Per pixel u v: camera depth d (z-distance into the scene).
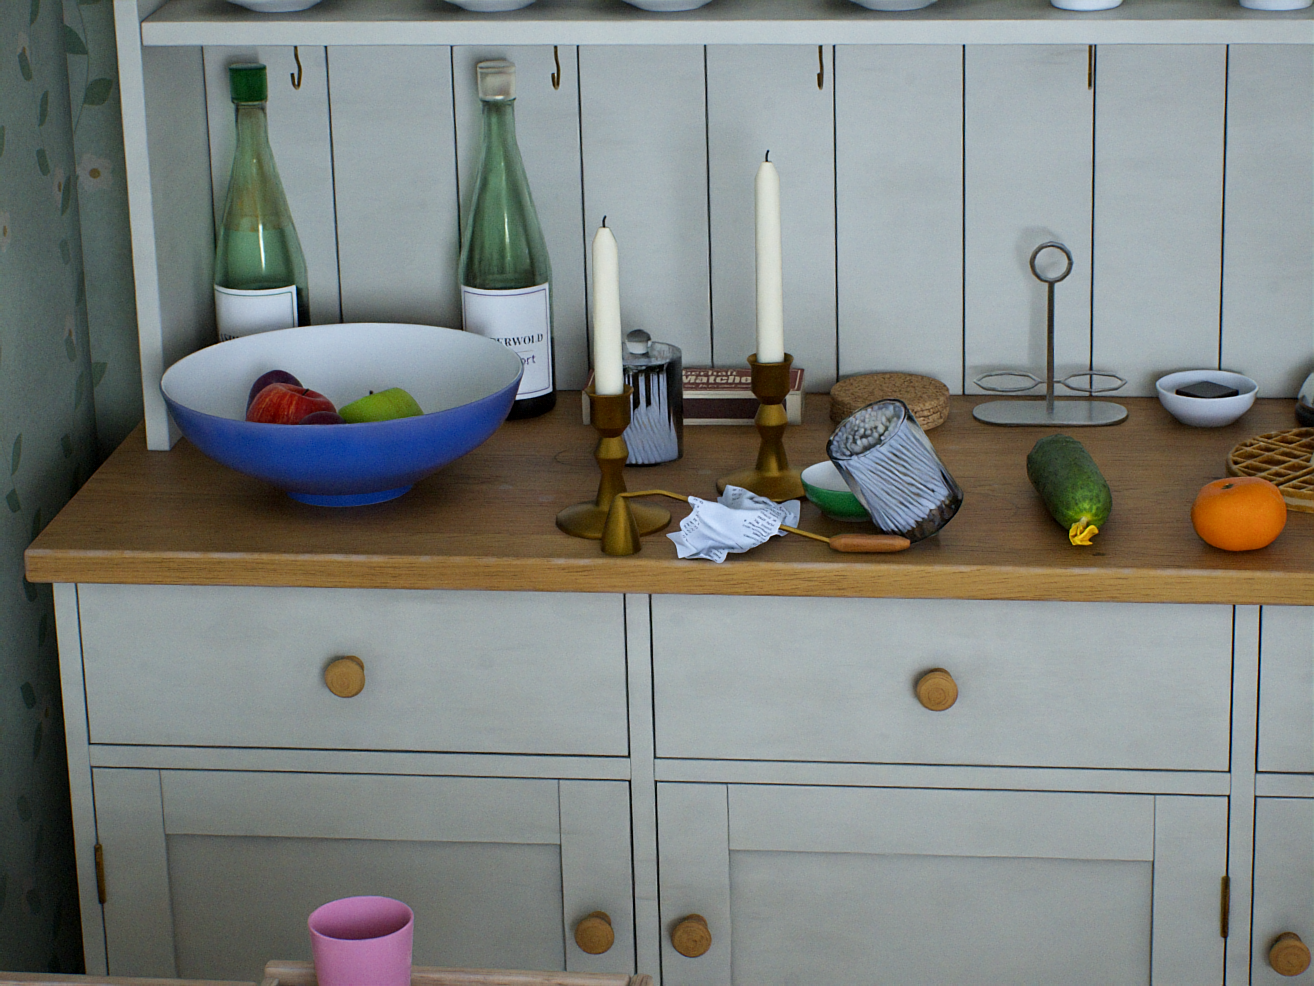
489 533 2.683
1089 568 2.576
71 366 3.064
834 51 2.953
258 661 2.701
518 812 2.714
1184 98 2.895
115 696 2.726
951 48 2.906
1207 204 2.920
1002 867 2.687
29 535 2.952
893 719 2.651
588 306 3.015
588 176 2.979
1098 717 2.630
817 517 2.700
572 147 2.972
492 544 2.659
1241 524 2.576
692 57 2.935
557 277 3.010
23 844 2.948
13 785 2.918
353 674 2.662
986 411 2.939
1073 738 2.638
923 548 2.625
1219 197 2.917
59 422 3.031
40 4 2.961
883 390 2.935
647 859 2.713
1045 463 2.695
